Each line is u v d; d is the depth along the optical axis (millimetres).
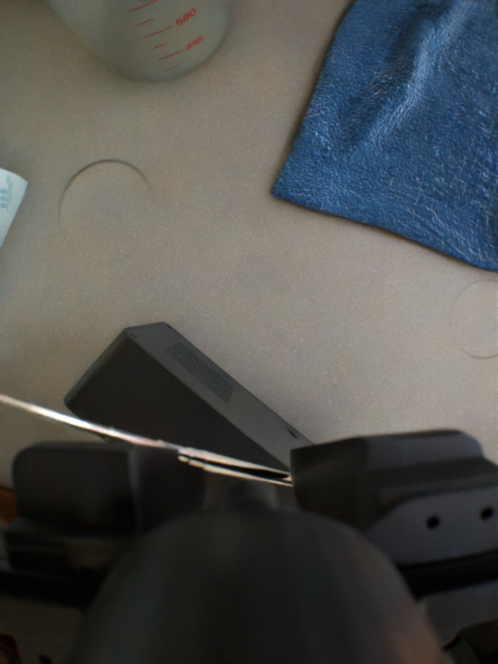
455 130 250
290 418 282
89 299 283
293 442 242
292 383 279
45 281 284
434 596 66
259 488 66
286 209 268
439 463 85
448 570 75
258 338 278
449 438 85
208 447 190
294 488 147
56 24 262
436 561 78
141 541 61
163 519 104
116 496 84
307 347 276
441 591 67
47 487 84
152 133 268
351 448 95
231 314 277
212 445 190
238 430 190
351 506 94
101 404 189
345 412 279
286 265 272
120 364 189
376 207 257
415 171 255
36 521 83
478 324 267
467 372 271
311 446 126
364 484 85
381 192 256
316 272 271
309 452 128
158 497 101
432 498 72
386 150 254
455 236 255
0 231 272
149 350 194
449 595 66
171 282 278
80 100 268
